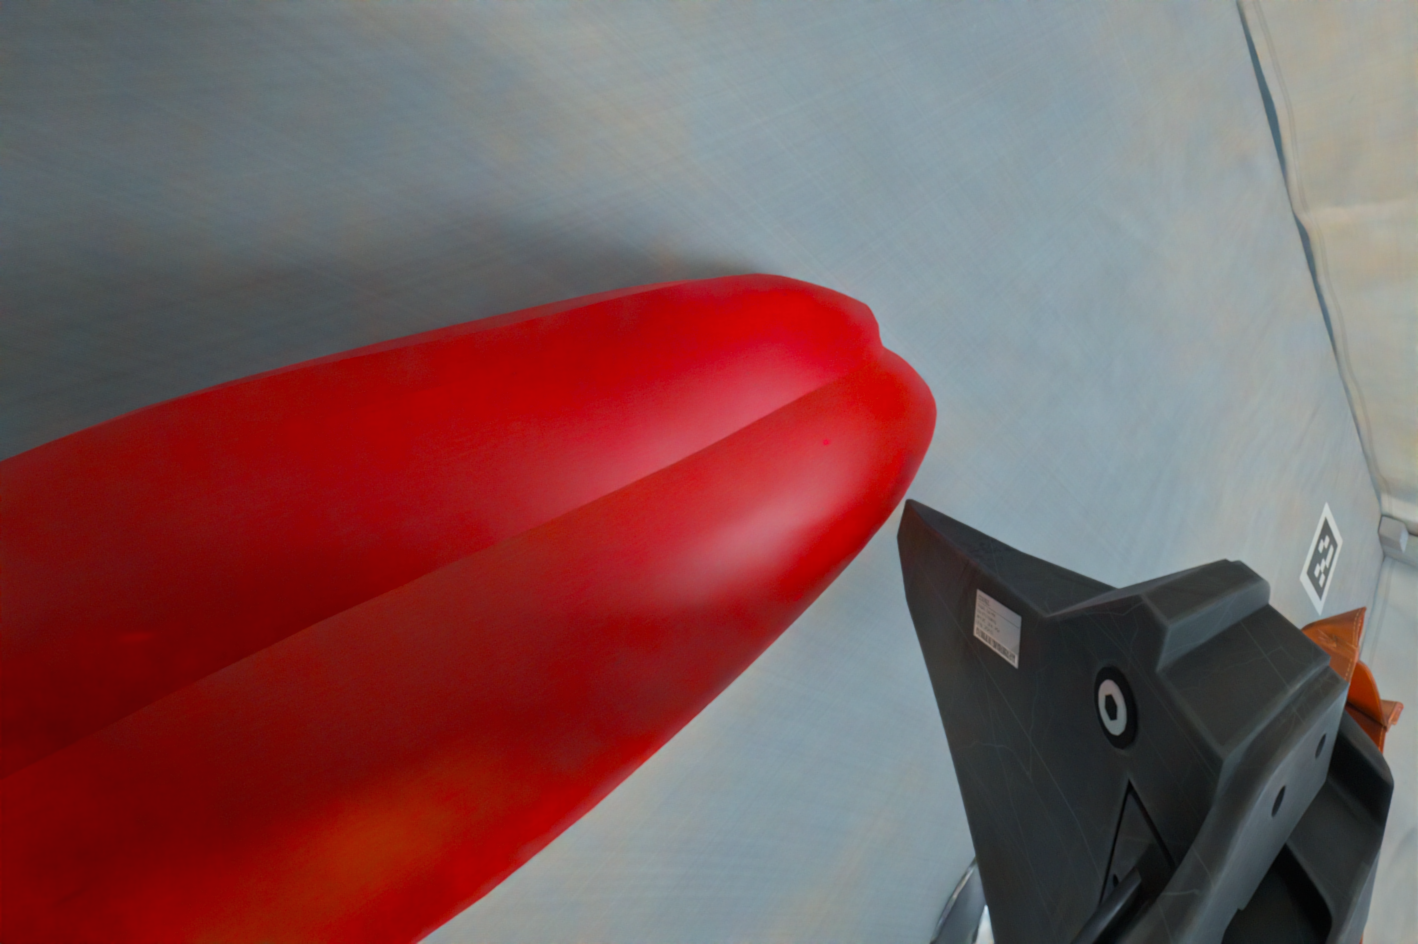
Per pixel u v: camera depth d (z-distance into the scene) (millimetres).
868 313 106
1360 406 496
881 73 142
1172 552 268
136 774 51
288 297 88
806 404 80
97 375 82
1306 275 388
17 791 51
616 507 64
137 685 52
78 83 82
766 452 74
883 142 143
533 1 101
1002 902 71
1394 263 353
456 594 57
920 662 162
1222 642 65
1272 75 312
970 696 81
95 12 82
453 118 95
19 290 80
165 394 84
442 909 59
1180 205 256
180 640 52
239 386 58
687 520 67
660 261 111
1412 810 470
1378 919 439
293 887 52
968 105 163
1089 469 215
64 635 51
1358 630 364
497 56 98
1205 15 262
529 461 60
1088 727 64
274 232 87
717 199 117
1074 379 205
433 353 62
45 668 51
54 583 51
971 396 169
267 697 53
